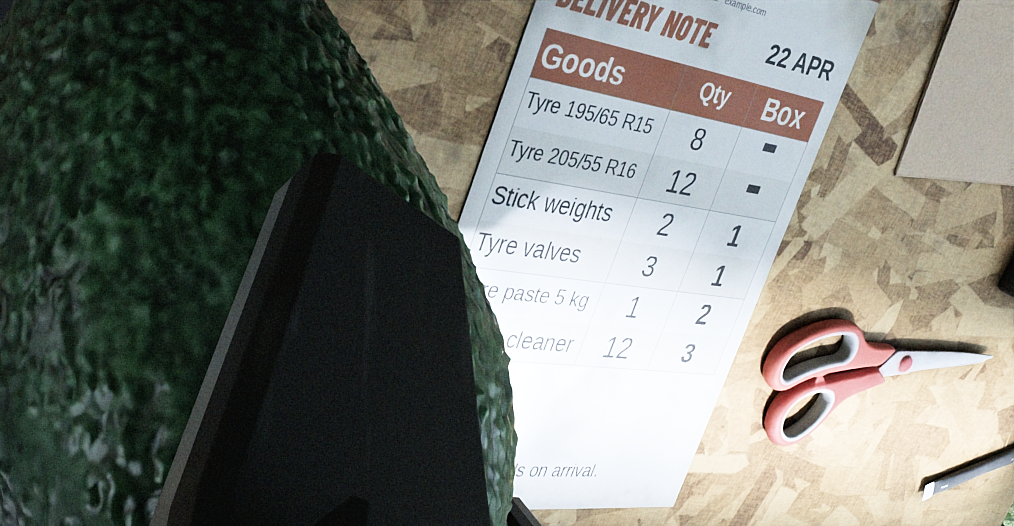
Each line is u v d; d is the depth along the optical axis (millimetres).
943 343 890
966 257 866
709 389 774
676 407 764
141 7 164
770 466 837
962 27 768
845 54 727
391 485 123
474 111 610
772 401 809
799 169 743
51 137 159
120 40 162
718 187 713
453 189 621
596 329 705
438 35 584
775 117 717
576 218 667
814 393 832
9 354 156
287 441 117
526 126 628
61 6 168
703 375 766
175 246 153
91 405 151
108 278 152
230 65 162
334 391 125
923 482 944
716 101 688
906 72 763
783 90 712
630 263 700
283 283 131
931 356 873
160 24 163
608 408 734
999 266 891
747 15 677
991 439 973
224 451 113
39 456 154
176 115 158
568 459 732
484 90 609
